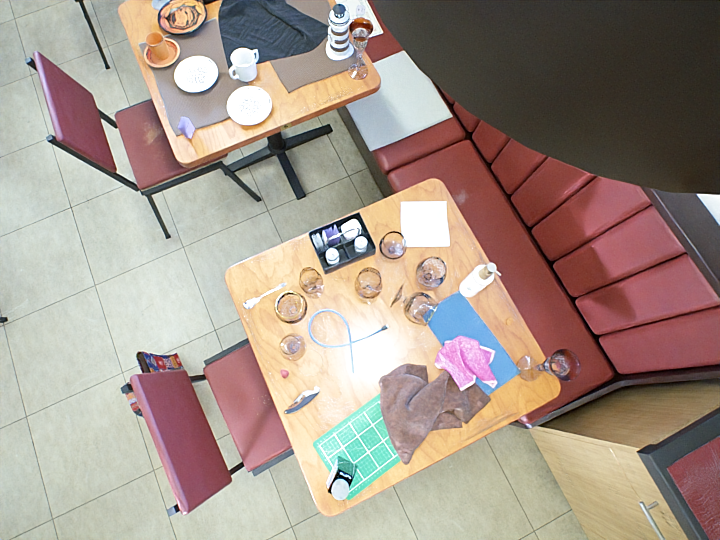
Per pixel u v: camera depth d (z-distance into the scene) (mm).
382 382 1139
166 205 2149
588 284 1450
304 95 1452
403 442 1126
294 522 1755
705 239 1044
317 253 1237
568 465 1523
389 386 1141
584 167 116
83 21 2476
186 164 1386
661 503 1064
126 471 1807
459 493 1786
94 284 2035
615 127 100
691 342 1167
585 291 1484
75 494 1781
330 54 1485
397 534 1743
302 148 2240
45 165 2212
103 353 1945
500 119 117
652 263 1192
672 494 968
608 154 108
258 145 2245
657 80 88
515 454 1828
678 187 113
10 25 2470
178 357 1932
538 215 1552
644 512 1074
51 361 1934
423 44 118
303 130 2271
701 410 1084
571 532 1745
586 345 1511
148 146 1729
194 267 2059
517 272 1586
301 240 1306
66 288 2029
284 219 2129
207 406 1882
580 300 1523
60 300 2013
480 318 1237
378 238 1308
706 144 97
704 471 973
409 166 1710
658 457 988
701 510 953
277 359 1207
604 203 1259
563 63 95
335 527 1750
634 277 1270
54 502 1772
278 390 1184
